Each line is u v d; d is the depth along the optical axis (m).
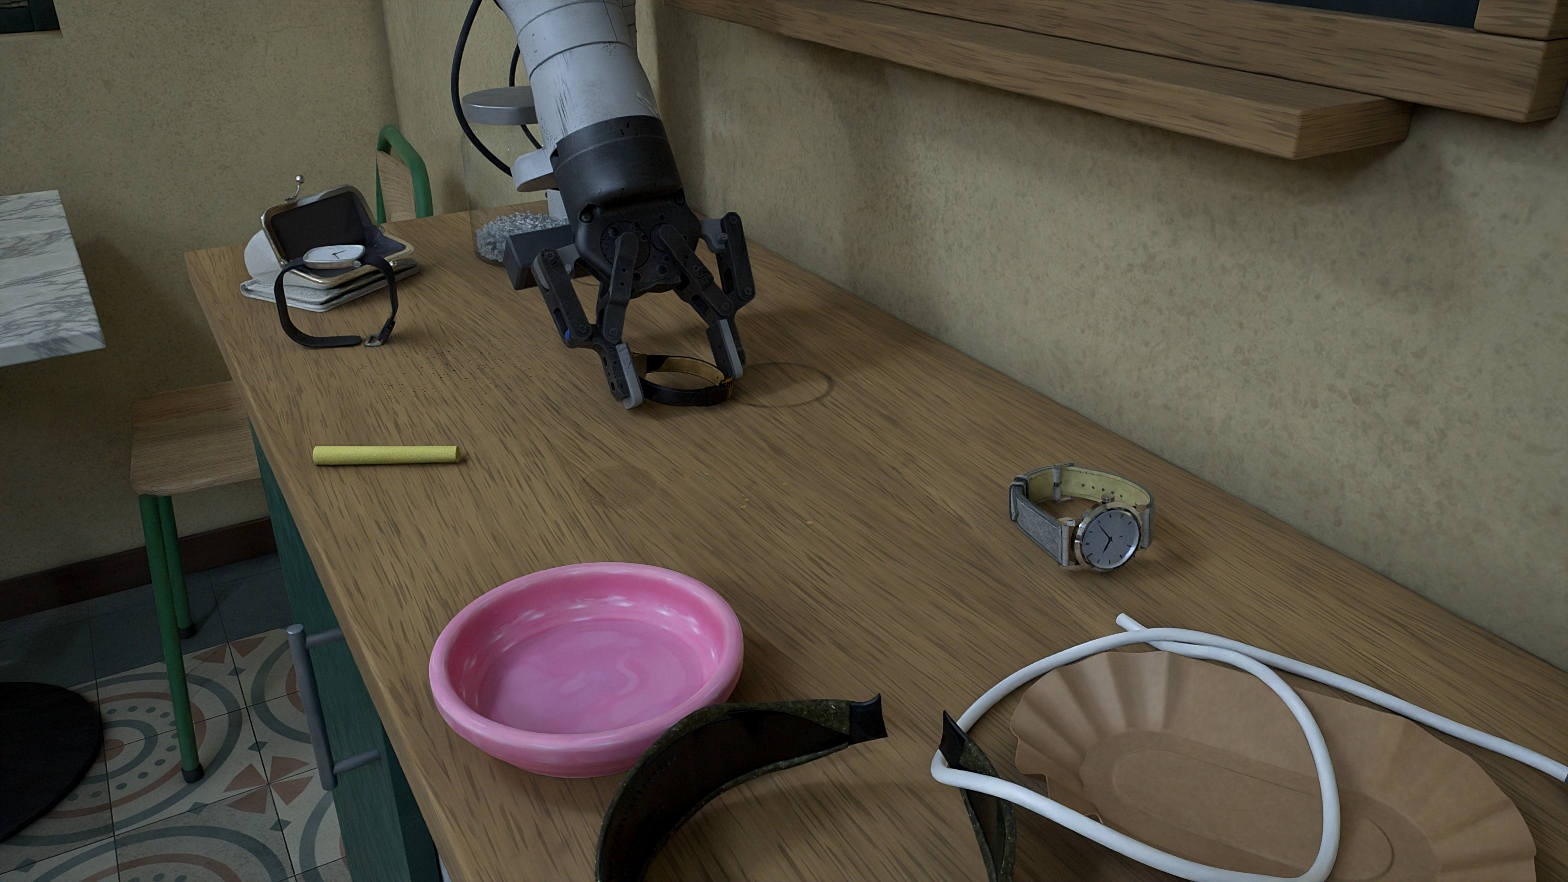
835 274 0.968
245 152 2.038
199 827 1.676
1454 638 0.537
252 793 1.735
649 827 0.418
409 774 0.487
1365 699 0.500
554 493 0.660
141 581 2.213
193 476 1.629
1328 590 0.572
